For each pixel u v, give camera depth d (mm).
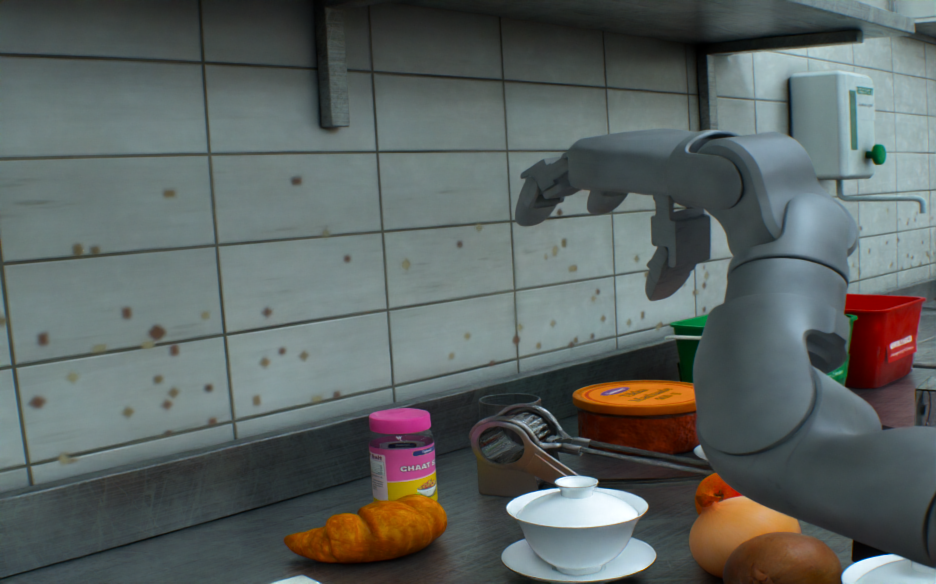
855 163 1748
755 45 1486
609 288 1419
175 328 942
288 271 1030
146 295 919
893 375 1453
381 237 1116
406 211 1140
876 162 1760
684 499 975
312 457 1038
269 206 1009
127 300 905
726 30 1390
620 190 641
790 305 505
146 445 926
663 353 1486
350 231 1085
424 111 1150
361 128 1086
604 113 1388
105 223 885
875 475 406
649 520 919
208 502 951
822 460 436
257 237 1001
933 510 379
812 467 439
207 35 944
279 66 1006
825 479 427
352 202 1084
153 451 932
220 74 958
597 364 1373
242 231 988
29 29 821
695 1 1145
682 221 642
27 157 830
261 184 1000
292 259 1033
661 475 1058
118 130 888
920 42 2234
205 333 965
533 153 1287
